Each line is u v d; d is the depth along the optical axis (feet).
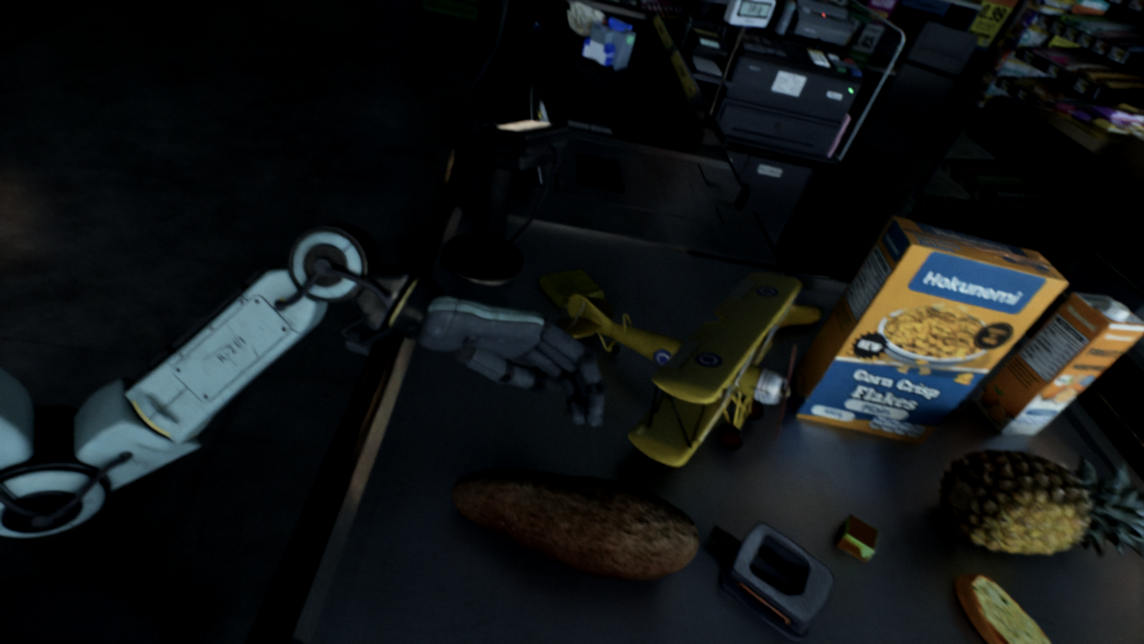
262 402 5.751
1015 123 8.381
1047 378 2.935
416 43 12.808
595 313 2.912
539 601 1.983
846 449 2.819
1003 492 2.344
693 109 5.692
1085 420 3.371
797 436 2.815
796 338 3.401
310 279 1.885
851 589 2.264
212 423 5.468
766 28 8.184
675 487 2.448
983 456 2.460
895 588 2.308
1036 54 10.317
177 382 1.976
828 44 7.409
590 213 3.893
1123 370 8.075
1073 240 7.414
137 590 3.696
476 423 2.477
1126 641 2.354
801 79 6.832
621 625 1.980
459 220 3.570
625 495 2.017
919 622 2.221
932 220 12.102
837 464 2.735
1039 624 2.326
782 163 7.449
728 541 2.232
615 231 3.791
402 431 2.362
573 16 6.728
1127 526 2.507
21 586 3.438
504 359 2.231
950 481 2.519
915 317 2.521
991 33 18.894
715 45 6.807
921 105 14.193
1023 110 8.500
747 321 2.533
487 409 2.545
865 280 2.587
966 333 2.545
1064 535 2.345
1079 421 3.378
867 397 2.800
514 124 2.822
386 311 1.972
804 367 2.939
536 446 2.455
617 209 4.009
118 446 1.952
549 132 2.713
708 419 2.500
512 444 2.437
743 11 4.794
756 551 2.206
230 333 1.958
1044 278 2.366
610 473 2.432
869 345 2.627
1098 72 9.661
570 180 4.176
